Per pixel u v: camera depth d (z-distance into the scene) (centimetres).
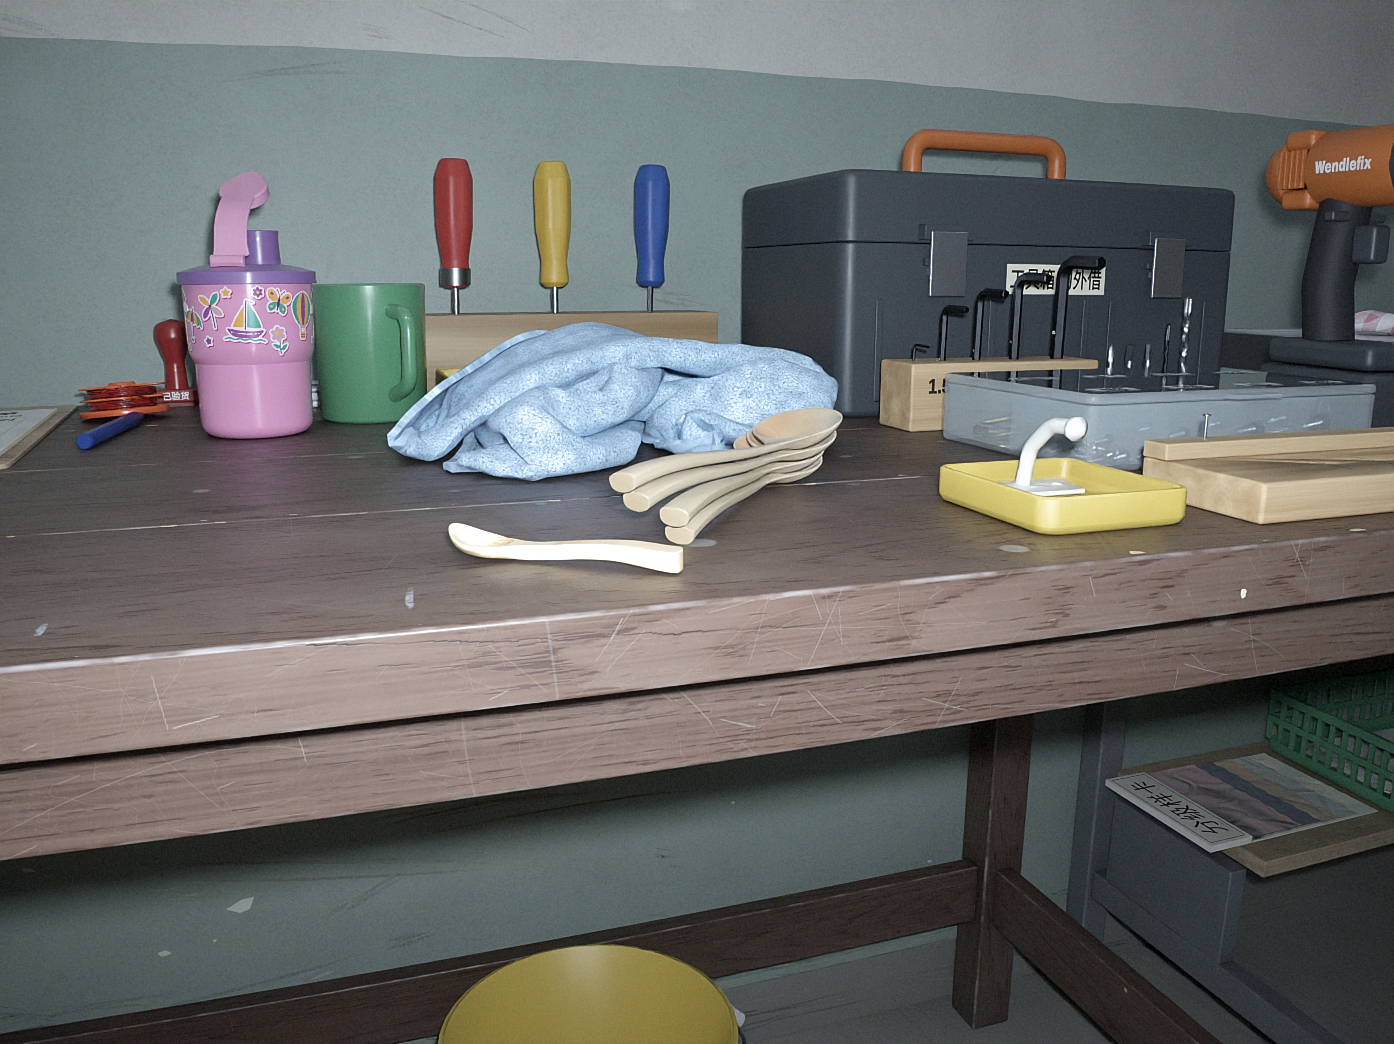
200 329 66.9
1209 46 118.1
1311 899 152.8
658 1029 104.4
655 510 48.0
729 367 64.5
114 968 99.2
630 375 59.7
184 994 102.0
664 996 103.8
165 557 39.7
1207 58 118.4
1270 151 123.8
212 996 102.9
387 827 105.3
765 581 36.8
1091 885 129.1
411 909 107.9
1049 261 82.2
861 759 122.0
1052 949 113.2
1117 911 124.8
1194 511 48.0
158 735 29.9
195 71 86.7
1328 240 73.0
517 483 54.2
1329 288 73.8
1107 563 39.7
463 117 94.4
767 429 54.2
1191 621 46.1
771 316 89.2
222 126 88.2
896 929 121.4
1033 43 111.0
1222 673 47.4
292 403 69.7
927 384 72.1
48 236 85.6
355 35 90.1
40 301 86.4
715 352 63.9
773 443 50.8
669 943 111.9
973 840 124.1
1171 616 41.3
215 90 87.5
